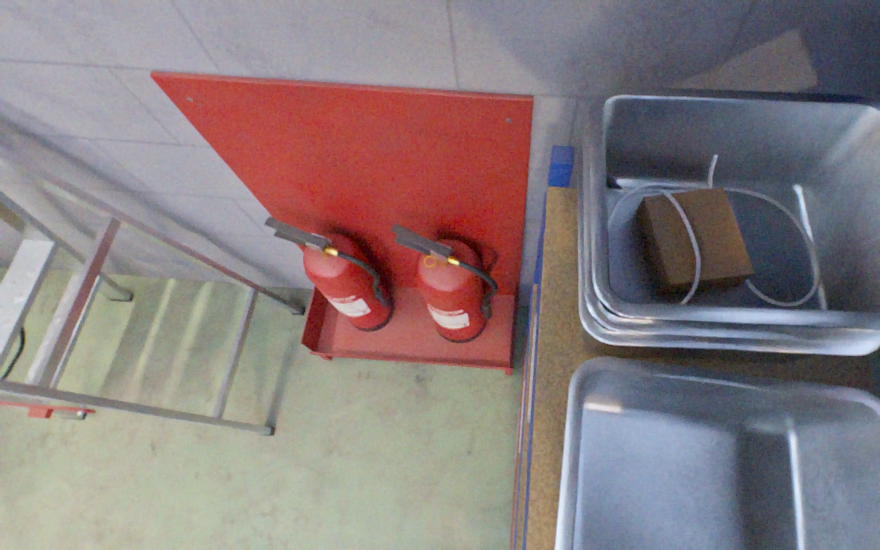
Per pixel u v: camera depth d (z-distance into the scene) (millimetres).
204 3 681
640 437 649
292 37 724
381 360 1647
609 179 663
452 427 1566
